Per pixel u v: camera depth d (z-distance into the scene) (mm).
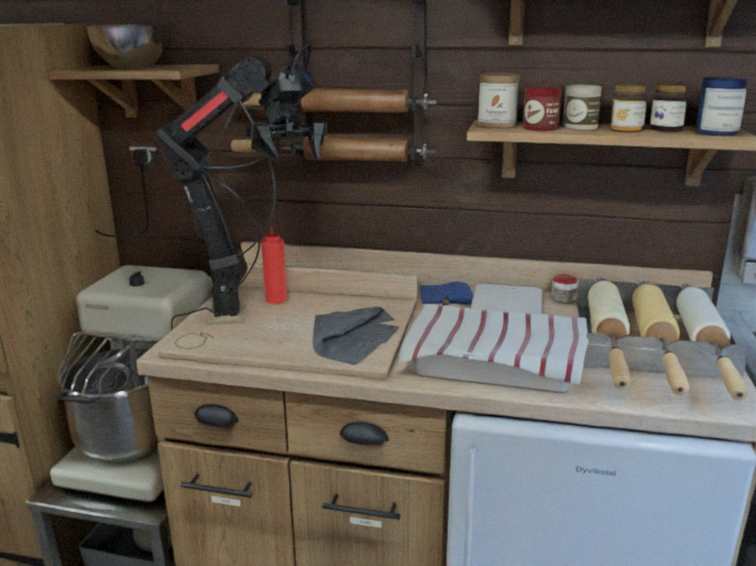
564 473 1304
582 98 1537
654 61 1587
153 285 1830
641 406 1278
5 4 1897
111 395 1637
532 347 1396
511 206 1781
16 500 1798
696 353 1359
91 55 1893
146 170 1980
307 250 1932
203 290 1917
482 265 1834
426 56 1698
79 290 1923
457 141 1754
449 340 1422
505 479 1338
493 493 1355
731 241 1681
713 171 1641
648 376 1384
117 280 1868
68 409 1698
